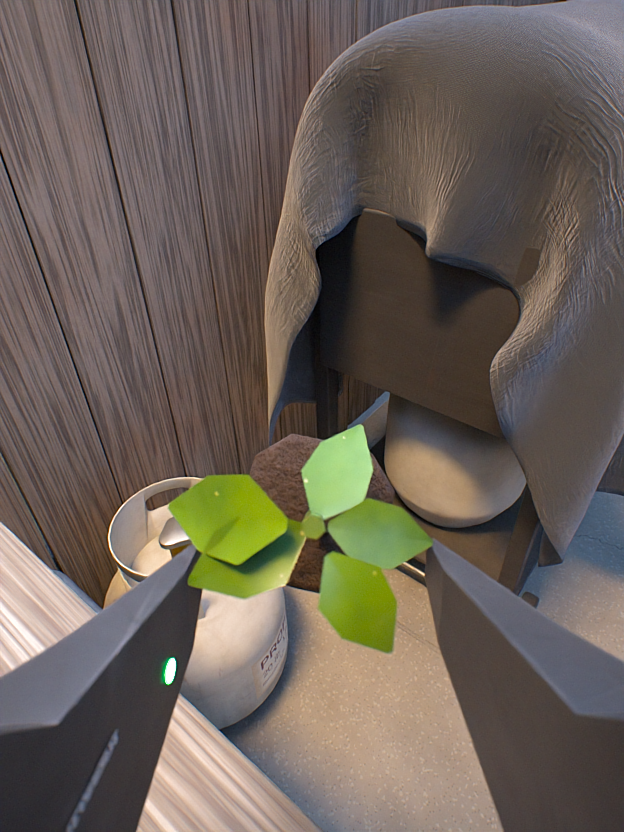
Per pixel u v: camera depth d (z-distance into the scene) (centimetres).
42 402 80.5
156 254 86.6
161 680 9.7
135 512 87.6
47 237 72.3
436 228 64.0
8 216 67.4
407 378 85.6
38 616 23.6
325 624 116.2
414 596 120.9
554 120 54.0
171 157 82.3
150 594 9.8
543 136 55.6
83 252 77.0
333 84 65.9
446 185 61.6
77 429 87.1
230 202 94.6
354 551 10.7
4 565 25.7
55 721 6.6
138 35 71.7
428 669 108.0
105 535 100.7
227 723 91.5
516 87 53.9
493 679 8.8
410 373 84.7
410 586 122.9
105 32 68.4
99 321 83.1
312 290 75.1
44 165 68.6
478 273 67.4
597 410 65.3
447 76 57.1
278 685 106.3
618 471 85.4
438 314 76.2
